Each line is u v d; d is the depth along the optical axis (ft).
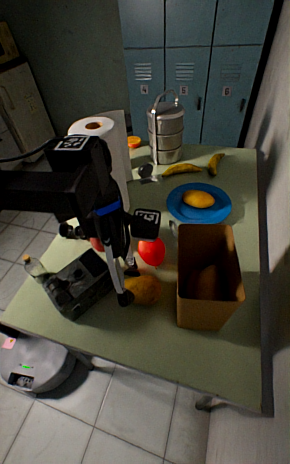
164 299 1.777
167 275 1.914
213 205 2.400
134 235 1.206
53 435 3.170
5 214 6.398
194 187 2.565
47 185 0.688
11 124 6.913
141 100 5.677
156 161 2.947
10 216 6.323
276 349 1.444
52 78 7.244
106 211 1.118
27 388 3.260
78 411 3.325
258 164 3.343
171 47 4.720
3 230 5.977
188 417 3.177
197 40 4.464
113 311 1.746
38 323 1.730
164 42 4.666
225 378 1.401
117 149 1.918
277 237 1.862
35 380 3.174
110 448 3.034
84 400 3.407
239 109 5.145
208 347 1.525
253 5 3.880
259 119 4.088
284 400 1.214
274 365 1.425
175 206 2.406
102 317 1.722
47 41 6.474
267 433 1.334
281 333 1.418
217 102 5.178
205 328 1.550
